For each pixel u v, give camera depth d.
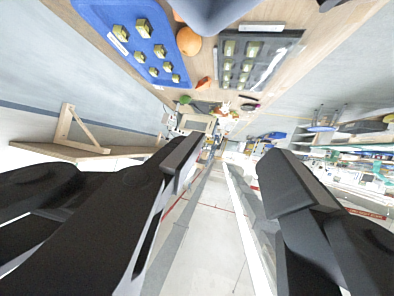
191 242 1.966
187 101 0.739
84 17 0.311
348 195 4.773
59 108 0.433
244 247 1.357
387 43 0.777
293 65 0.368
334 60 0.966
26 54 0.334
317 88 1.346
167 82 0.606
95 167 0.639
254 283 0.994
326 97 1.484
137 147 0.805
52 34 0.364
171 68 0.475
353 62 0.953
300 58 0.340
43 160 0.439
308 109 1.887
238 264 1.733
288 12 0.240
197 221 2.537
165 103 1.004
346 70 1.039
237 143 9.455
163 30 0.330
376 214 4.691
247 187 4.000
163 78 0.592
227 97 0.674
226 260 1.760
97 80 0.516
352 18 0.231
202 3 0.191
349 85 1.210
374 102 1.407
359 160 3.144
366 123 1.568
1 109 0.325
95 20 0.325
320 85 1.288
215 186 5.107
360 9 0.216
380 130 1.588
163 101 0.960
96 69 0.500
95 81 0.510
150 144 1.067
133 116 0.773
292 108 1.956
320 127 1.625
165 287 1.305
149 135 1.007
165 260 1.246
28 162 0.405
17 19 0.305
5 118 0.336
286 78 0.432
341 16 0.231
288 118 2.436
